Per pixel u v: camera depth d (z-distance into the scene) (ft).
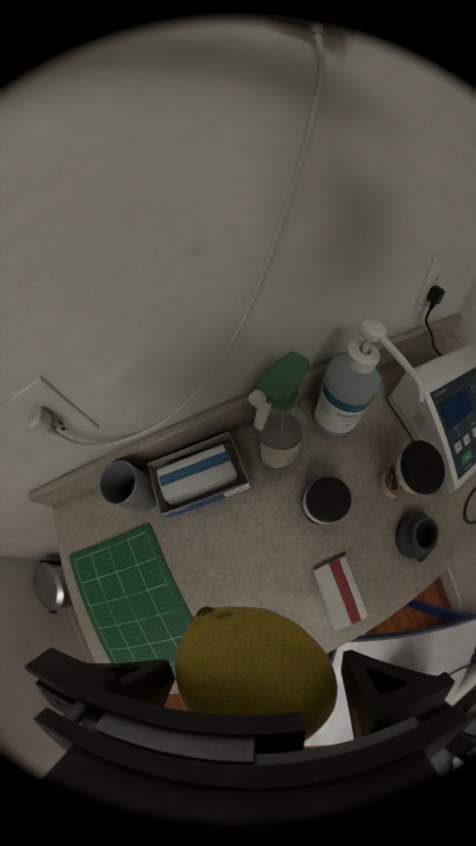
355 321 1.137
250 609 0.298
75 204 0.311
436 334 1.546
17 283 0.381
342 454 1.322
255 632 0.238
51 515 1.605
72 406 0.835
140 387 0.951
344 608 0.890
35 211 0.262
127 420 1.087
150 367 0.888
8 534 1.580
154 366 0.893
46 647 1.738
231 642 0.222
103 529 1.257
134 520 1.274
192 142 0.284
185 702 0.164
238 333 0.847
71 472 1.198
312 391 1.470
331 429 1.279
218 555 1.143
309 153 0.360
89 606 1.000
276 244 0.586
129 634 0.918
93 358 0.727
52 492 1.188
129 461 1.275
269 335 1.007
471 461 0.965
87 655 2.340
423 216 0.593
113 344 0.724
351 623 0.842
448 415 1.020
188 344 0.875
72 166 0.219
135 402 1.012
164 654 0.856
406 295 1.078
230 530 1.202
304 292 0.860
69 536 1.242
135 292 0.609
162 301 0.677
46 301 0.479
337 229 0.631
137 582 1.083
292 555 1.100
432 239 0.723
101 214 0.369
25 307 0.450
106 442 1.151
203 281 0.675
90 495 1.373
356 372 0.926
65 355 0.656
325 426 1.295
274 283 0.778
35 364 0.612
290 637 0.232
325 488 1.063
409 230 0.667
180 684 0.184
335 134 0.292
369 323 0.768
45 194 0.242
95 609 0.992
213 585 1.065
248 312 0.781
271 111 0.225
